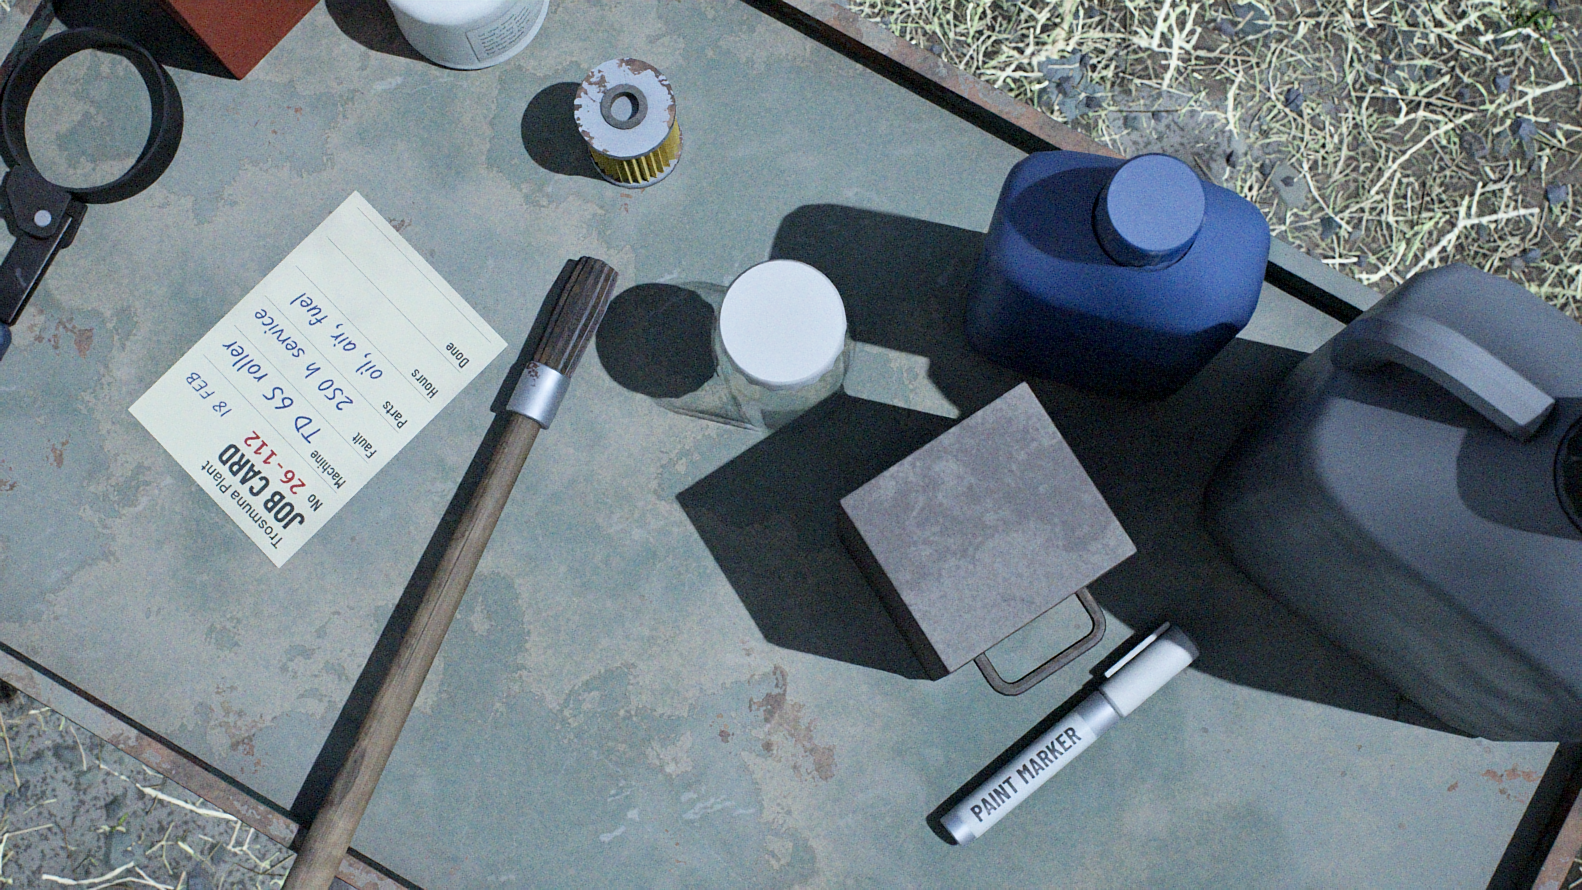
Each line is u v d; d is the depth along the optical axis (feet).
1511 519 2.427
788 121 3.411
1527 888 3.174
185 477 3.348
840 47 3.427
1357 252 6.040
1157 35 6.134
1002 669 3.289
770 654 3.298
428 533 3.330
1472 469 2.451
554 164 3.407
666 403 3.353
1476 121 6.086
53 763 5.898
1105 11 6.145
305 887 3.123
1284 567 3.027
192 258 3.395
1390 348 2.458
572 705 3.291
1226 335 2.793
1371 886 3.237
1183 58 6.123
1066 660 3.053
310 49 3.439
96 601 3.323
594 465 3.341
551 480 3.339
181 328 3.380
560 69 3.429
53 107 3.433
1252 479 2.910
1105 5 6.148
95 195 3.353
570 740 3.284
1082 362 3.116
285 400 3.358
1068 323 2.884
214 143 3.420
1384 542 2.569
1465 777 3.257
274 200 3.406
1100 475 3.328
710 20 3.436
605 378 3.360
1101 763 3.268
